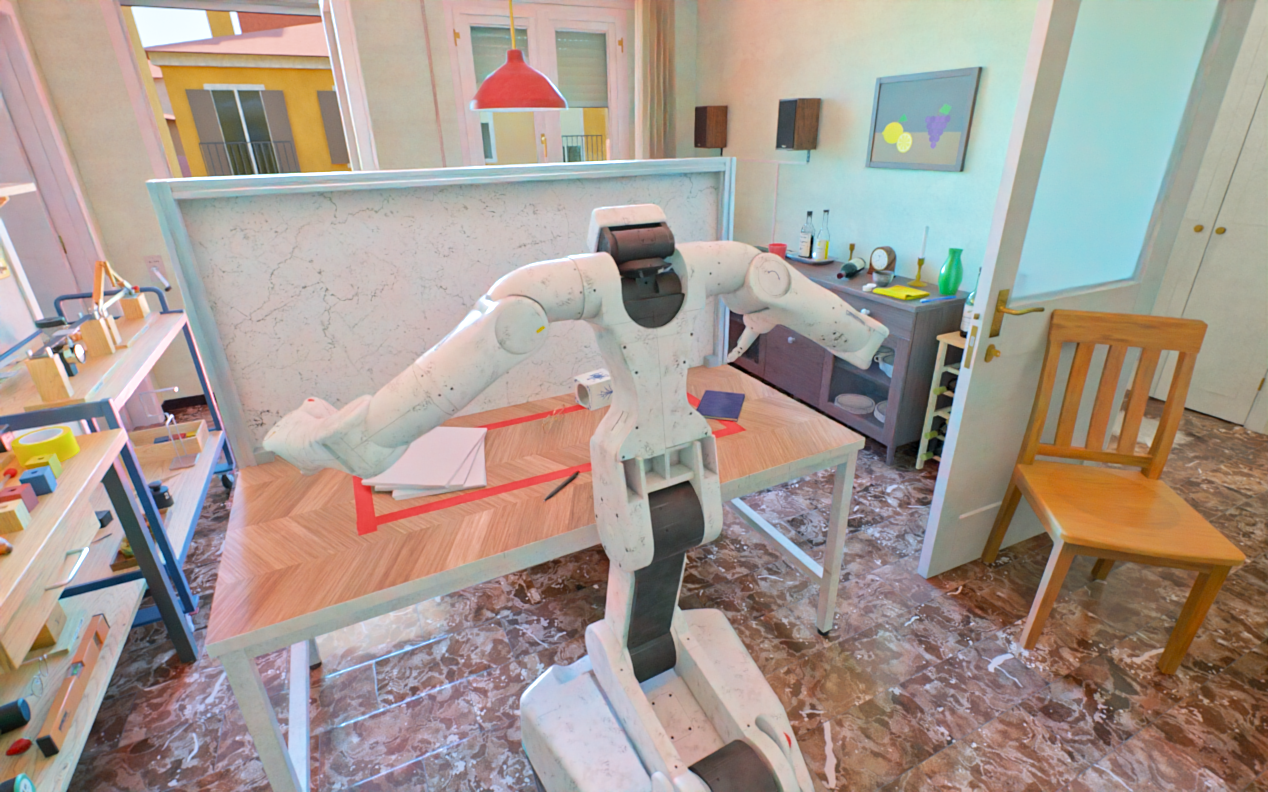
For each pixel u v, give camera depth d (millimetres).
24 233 2939
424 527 1313
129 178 3202
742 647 1433
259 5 3339
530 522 1324
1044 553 2293
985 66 2488
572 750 1199
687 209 1944
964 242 2721
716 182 1959
